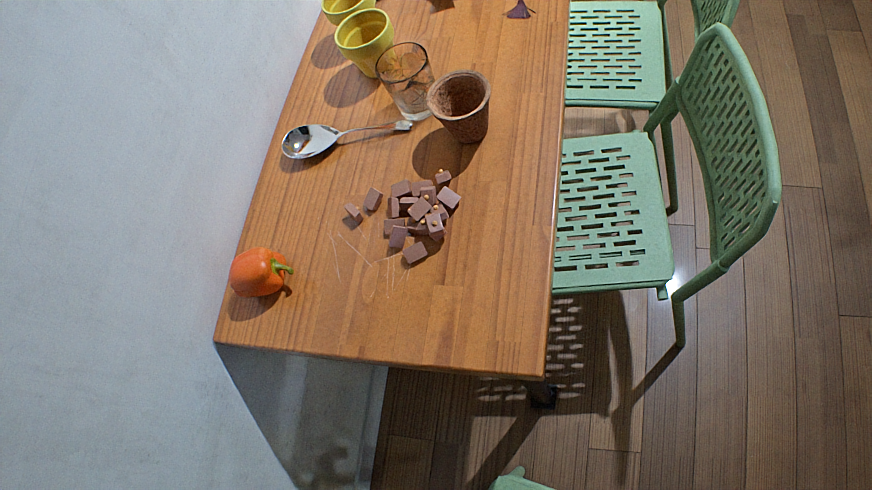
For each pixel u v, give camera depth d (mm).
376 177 795
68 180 493
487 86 704
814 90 1519
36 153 453
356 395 1298
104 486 548
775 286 1336
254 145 836
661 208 1008
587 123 1634
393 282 725
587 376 1361
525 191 734
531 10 858
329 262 758
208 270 746
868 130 1433
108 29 519
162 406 654
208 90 707
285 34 883
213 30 697
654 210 1006
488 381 1409
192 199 700
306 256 770
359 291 731
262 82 836
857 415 1173
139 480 605
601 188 1049
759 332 1305
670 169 1269
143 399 619
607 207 1032
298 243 782
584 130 1627
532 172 742
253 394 872
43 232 468
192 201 700
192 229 705
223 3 708
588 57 1179
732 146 800
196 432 723
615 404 1321
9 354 436
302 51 947
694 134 931
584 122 1638
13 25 416
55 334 487
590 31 1207
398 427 1412
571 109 1665
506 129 778
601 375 1354
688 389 1295
